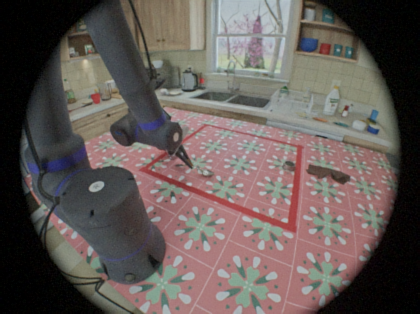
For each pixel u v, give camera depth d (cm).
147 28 178.3
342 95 147.7
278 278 42.0
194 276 42.9
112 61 32.8
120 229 31.5
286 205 64.0
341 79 141.6
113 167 37.9
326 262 44.5
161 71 191.0
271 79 171.5
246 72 186.2
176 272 43.7
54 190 33.6
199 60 202.5
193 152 96.4
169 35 170.8
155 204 64.2
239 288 40.3
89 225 27.4
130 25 181.3
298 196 67.9
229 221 58.2
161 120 49.4
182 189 71.2
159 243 46.2
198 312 35.5
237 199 66.8
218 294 39.1
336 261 44.3
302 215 59.8
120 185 33.0
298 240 51.4
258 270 44.1
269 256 47.5
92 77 186.8
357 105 143.2
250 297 38.3
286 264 45.2
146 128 48.9
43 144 31.7
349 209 60.9
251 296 38.5
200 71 209.2
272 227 56.0
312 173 79.3
